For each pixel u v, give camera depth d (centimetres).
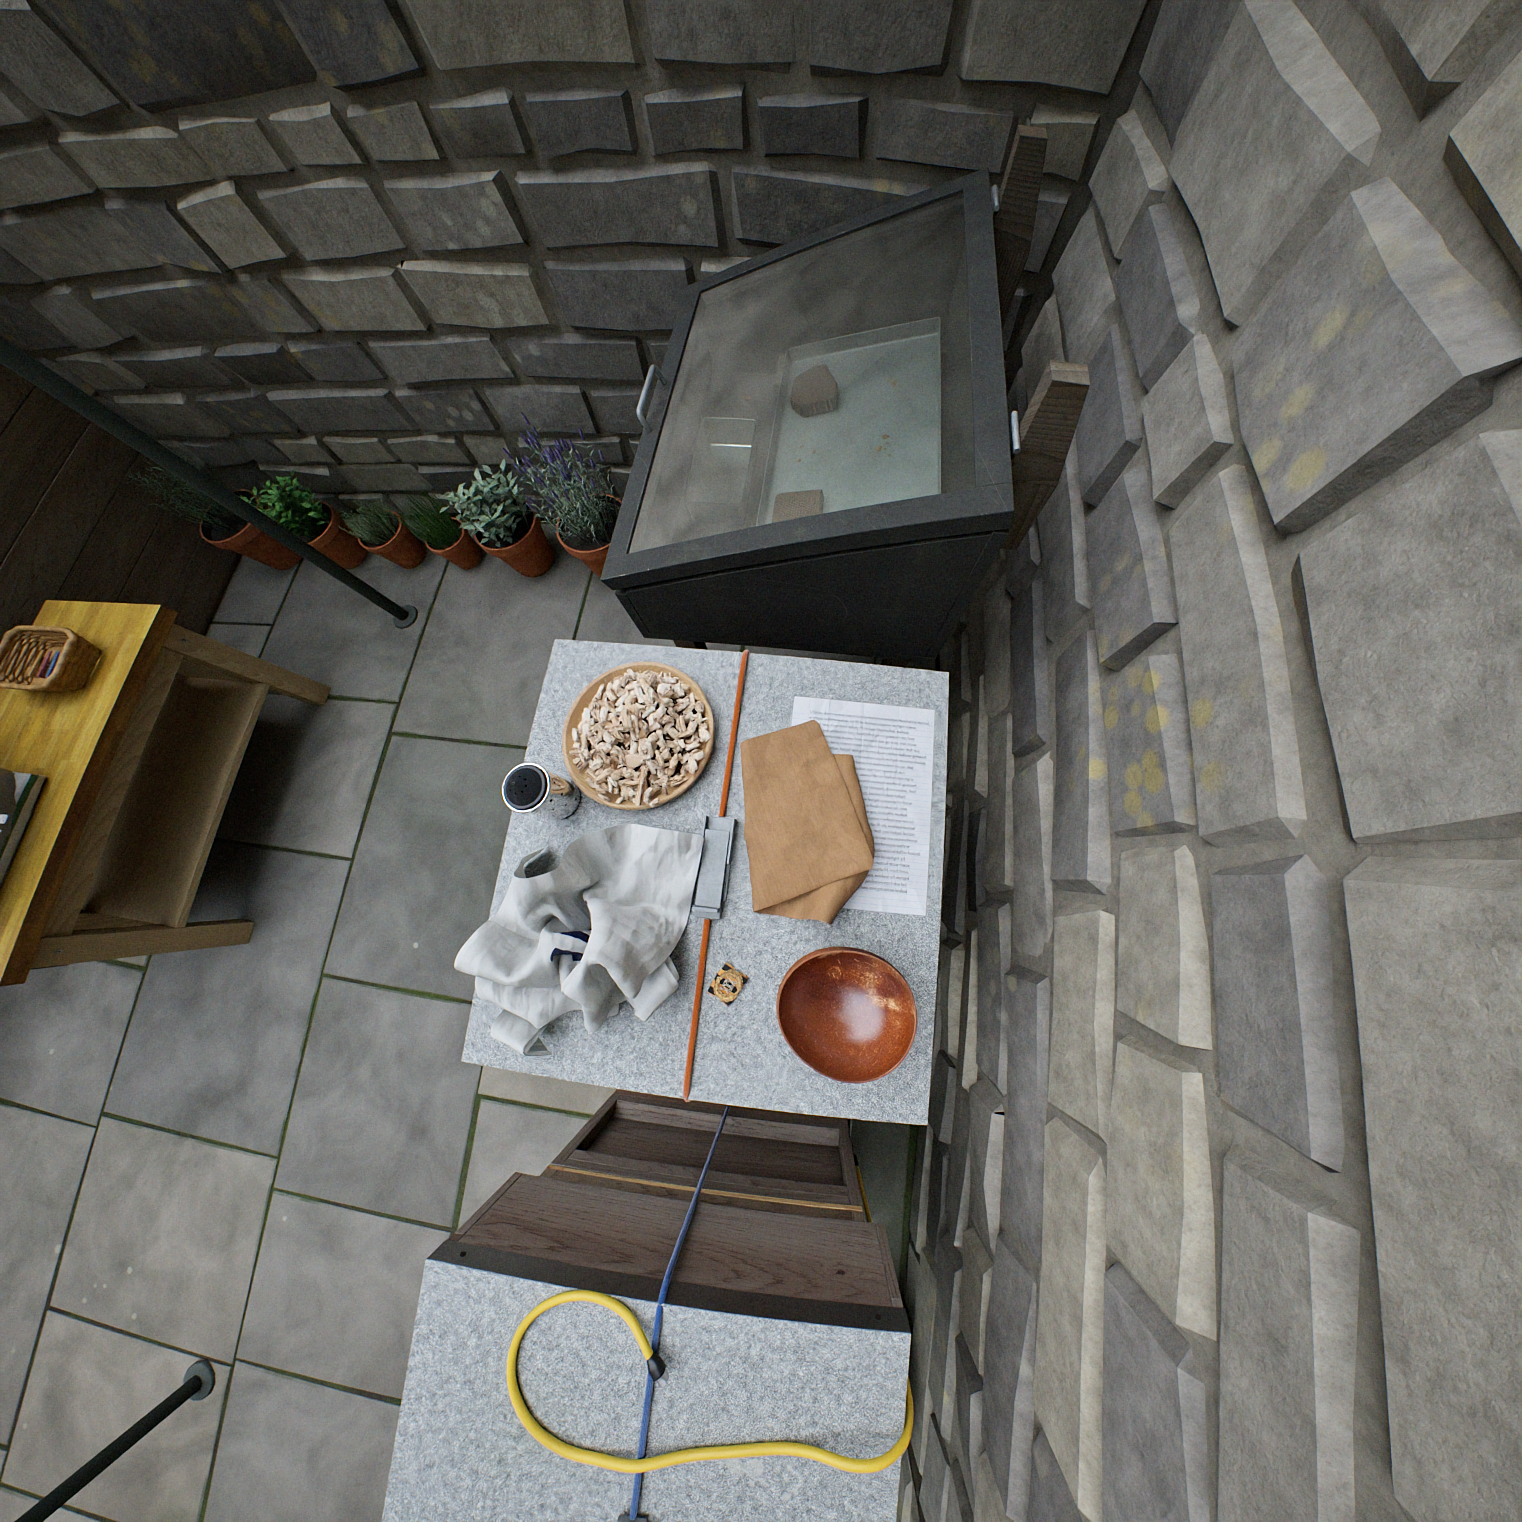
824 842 46.7
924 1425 82.8
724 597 67.4
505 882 48.9
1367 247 27.0
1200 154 41.9
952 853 117.7
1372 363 26.8
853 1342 38.7
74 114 61.9
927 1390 84.5
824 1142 77.2
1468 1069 20.4
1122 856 53.1
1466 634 22.3
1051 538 76.0
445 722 144.9
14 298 91.1
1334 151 29.2
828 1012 44.9
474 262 86.4
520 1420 37.1
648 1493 35.7
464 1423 37.0
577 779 49.7
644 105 63.5
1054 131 61.3
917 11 52.3
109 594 127.3
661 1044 45.1
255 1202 112.1
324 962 127.9
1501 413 21.7
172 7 52.5
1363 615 27.8
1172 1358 34.3
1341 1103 27.2
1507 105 19.9
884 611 66.7
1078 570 66.5
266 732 144.8
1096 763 59.2
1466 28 21.0
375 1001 125.0
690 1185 59.6
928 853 49.3
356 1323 105.6
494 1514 35.2
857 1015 44.8
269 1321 105.3
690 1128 77.7
